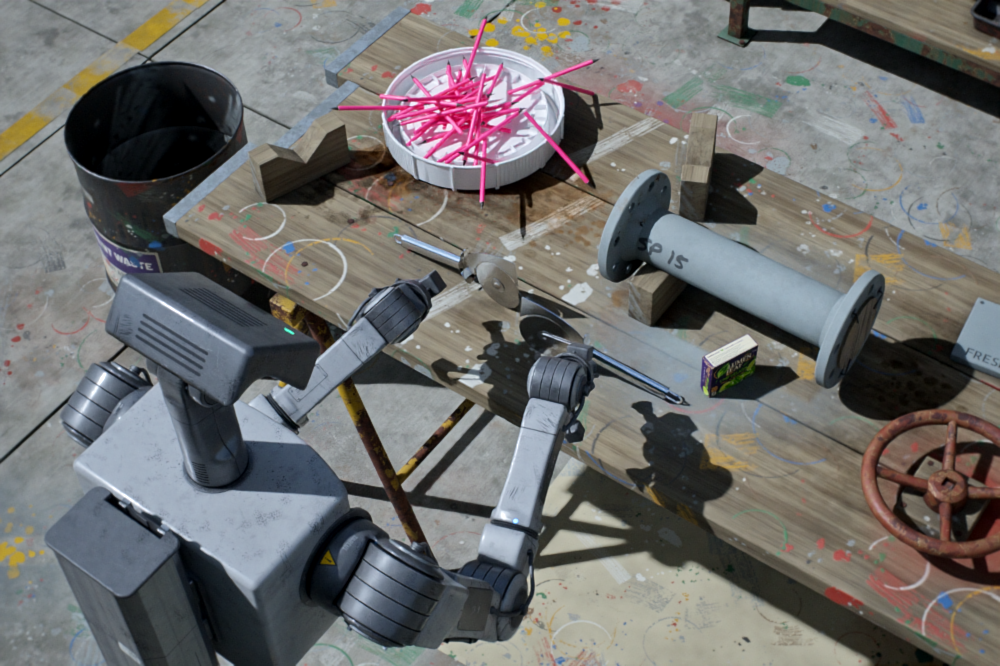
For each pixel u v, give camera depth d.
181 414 1.642
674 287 2.495
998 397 2.369
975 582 2.156
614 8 4.242
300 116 3.995
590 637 2.979
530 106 2.792
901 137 3.868
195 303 1.615
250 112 4.014
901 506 2.210
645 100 3.988
